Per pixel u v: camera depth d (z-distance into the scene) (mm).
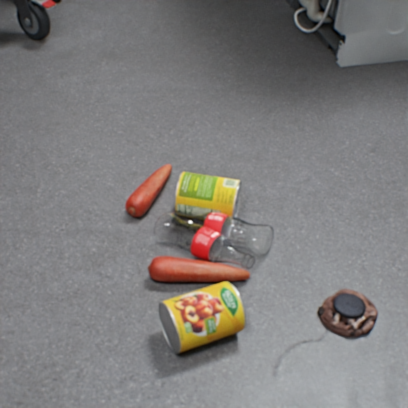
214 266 1004
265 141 1312
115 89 1458
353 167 1250
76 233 1102
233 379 886
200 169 1240
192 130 1339
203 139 1315
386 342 936
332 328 946
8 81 1480
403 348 929
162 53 1589
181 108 1402
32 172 1227
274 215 1142
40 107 1398
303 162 1260
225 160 1262
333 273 1038
